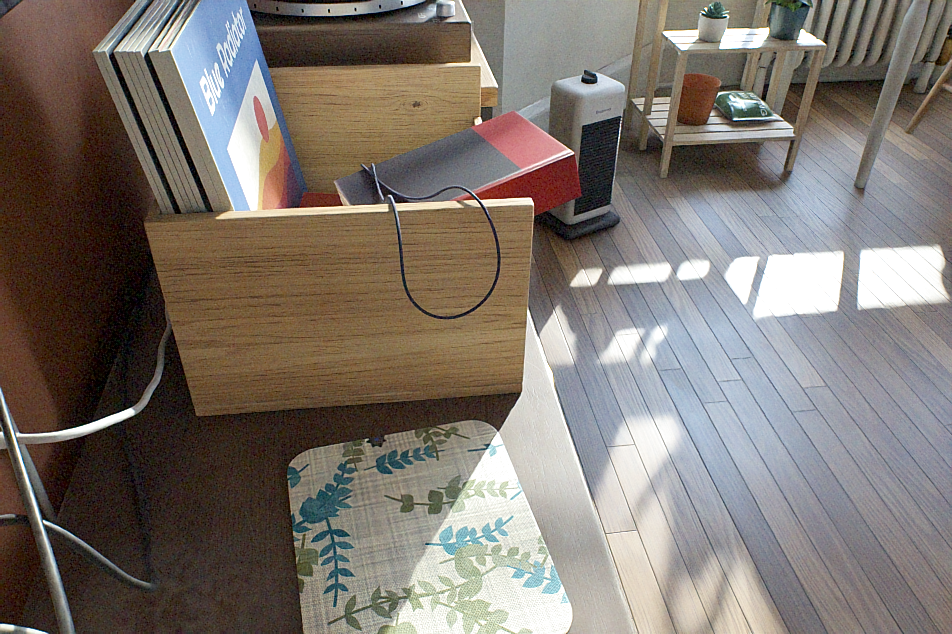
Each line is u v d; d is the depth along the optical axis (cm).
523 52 224.3
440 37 92.4
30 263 66.4
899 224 221.1
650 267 200.6
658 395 160.8
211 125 59.4
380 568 57.6
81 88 81.4
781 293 191.9
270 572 57.4
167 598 55.6
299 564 57.8
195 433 68.9
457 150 75.5
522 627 53.9
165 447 67.4
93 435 68.5
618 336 176.8
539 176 69.6
